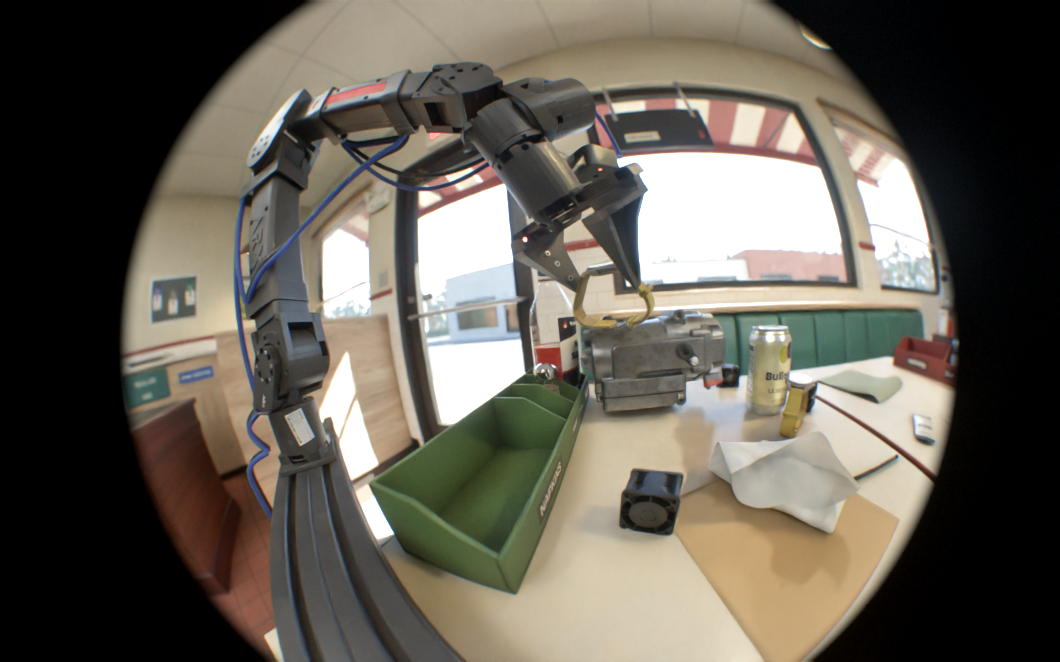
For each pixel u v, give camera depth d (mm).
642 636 56
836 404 181
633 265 193
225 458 704
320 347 185
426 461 165
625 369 316
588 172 209
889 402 100
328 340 1041
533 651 56
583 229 976
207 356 700
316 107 105
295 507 99
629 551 119
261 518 552
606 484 199
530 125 147
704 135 691
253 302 124
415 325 1473
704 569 85
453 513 167
